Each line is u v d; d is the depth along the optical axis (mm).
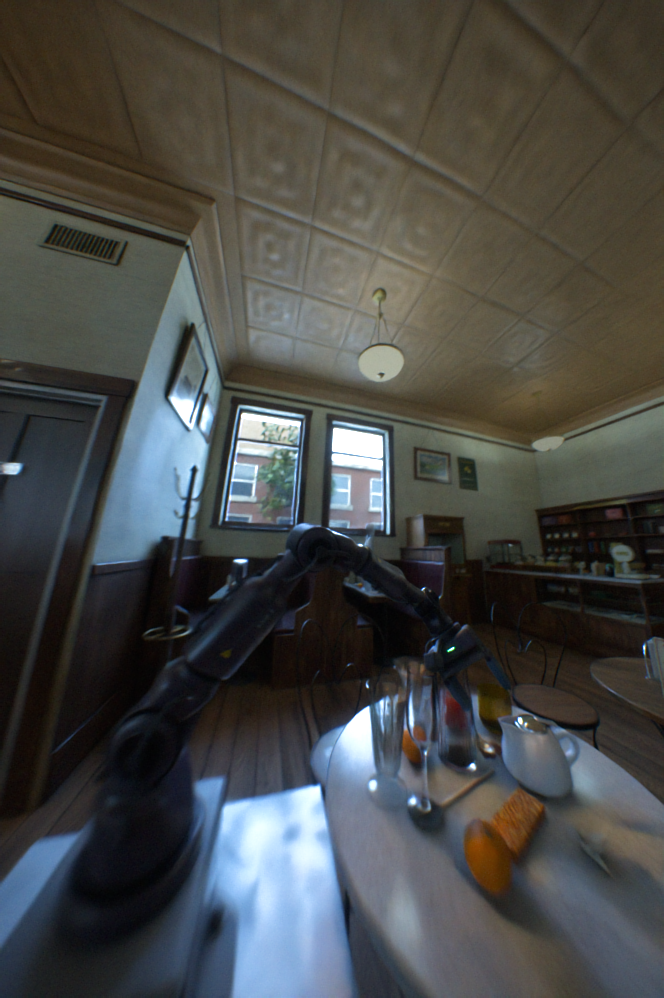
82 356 1397
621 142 1394
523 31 1076
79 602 1153
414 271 2237
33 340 1329
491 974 217
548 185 1616
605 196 1646
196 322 2227
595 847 308
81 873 221
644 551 3538
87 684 1220
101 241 1584
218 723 1536
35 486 1261
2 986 167
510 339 2948
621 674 813
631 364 3210
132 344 1507
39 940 191
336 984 266
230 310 2660
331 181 1647
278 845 409
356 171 1594
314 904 335
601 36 1074
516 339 2950
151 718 259
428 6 1031
